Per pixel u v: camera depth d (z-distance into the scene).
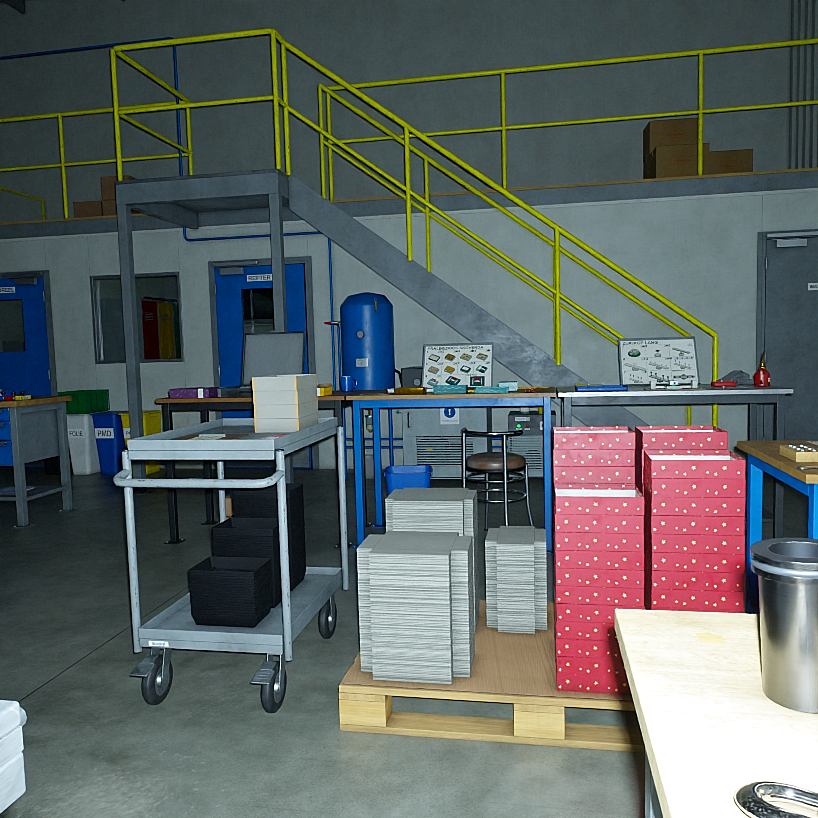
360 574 2.264
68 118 11.250
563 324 6.653
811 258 6.213
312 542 4.433
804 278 6.237
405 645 2.202
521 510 5.143
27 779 2.010
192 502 5.741
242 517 2.818
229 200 6.686
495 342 5.742
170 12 10.799
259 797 1.899
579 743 2.086
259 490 2.962
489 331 5.743
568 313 6.636
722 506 1.997
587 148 9.886
